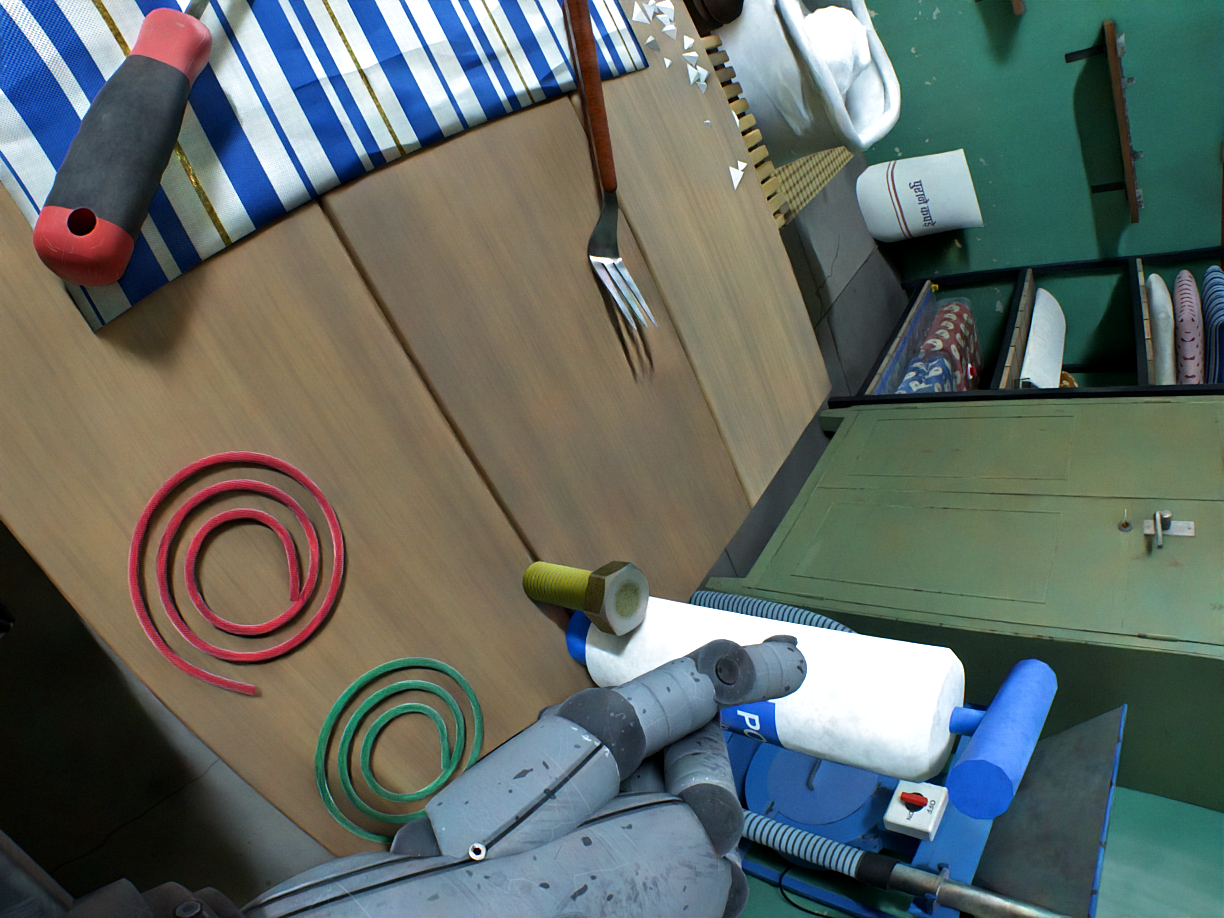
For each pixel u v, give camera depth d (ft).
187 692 0.672
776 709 0.779
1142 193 5.961
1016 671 0.721
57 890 0.207
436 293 0.919
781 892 4.094
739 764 4.428
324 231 0.794
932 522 4.695
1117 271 6.681
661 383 1.273
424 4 0.865
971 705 3.641
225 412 0.713
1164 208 5.892
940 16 6.182
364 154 0.820
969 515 4.558
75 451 0.587
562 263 1.089
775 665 0.443
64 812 2.148
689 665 0.421
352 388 0.832
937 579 4.224
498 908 0.270
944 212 7.064
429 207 0.905
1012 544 4.122
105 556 0.611
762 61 3.222
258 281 0.735
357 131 0.809
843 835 3.609
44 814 2.094
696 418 1.353
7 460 0.533
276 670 0.755
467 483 0.963
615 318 1.181
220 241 0.692
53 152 0.542
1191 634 2.865
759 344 1.528
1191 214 5.741
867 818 3.629
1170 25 4.955
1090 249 6.763
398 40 0.840
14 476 0.539
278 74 0.720
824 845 3.120
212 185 0.677
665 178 1.282
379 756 0.853
